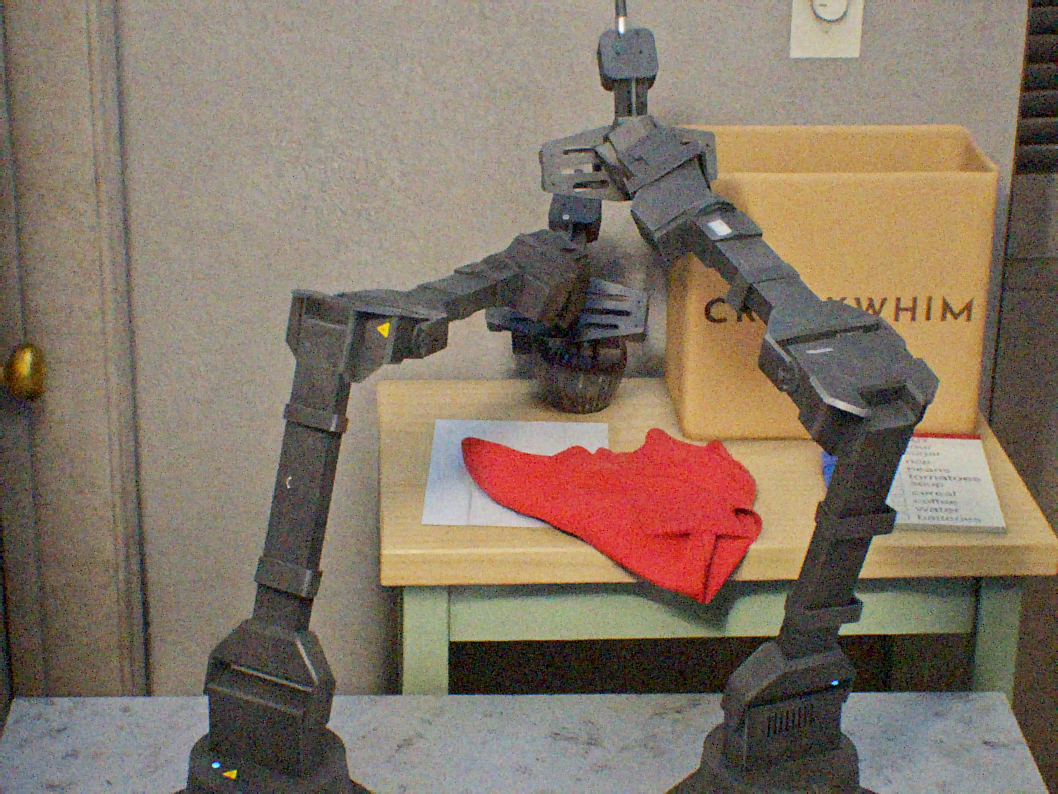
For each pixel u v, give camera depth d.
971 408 2.346
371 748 2.078
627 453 2.302
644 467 2.197
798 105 2.405
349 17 2.339
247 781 1.871
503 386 2.460
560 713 2.140
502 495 2.172
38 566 2.368
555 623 2.186
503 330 2.280
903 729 2.126
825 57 2.384
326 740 1.930
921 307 2.303
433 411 2.396
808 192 2.250
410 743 2.087
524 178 2.413
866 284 2.289
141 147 2.373
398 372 2.482
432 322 1.895
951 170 2.418
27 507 2.336
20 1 2.163
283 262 2.428
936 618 2.213
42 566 2.373
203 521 2.529
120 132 2.365
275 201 2.403
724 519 2.137
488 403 2.418
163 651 2.582
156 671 2.591
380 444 2.320
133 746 2.074
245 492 2.520
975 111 2.424
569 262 2.120
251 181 2.394
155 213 2.399
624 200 2.073
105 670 2.421
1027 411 2.813
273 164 2.389
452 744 2.087
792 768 1.904
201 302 2.438
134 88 2.350
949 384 2.336
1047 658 2.946
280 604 1.872
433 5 2.341
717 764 1.908
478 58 2.364
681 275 2.354
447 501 2.201
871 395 1.716
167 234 2.408
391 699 2.157
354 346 1.851
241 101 2.363
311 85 2.362
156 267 2.420
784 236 2.266
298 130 2.378
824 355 1.735
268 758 1.885
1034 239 2.727
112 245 2.275
